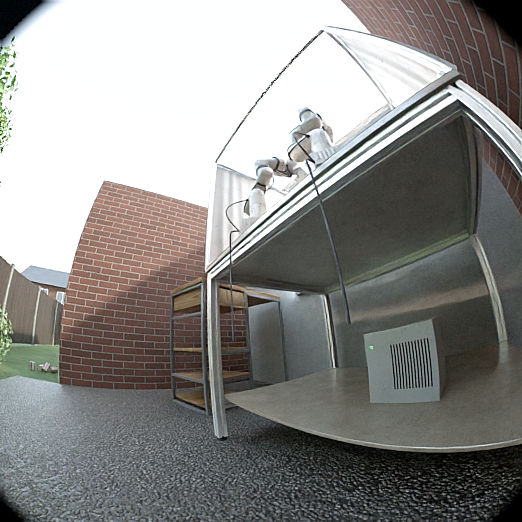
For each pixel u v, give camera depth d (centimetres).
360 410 45.8
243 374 139.8
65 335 125.7
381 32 53.9
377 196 53.2
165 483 34.1
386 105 88.7
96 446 42.8
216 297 98.0
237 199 143.4
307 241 79.9
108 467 33.0
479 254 62.7
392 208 58.7
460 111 17.5
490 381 25.0
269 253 88.2
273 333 217.6
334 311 159.5
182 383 182.6
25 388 62.3
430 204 54.7
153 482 33.1
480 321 66.5
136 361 163.1
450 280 87.4
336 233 74.7
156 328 188.8
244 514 24.6
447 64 13.7
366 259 103.3
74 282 147.0
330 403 58.3
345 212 61.6
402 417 32.8
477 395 23.6
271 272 111.6
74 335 132.0
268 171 95.8
